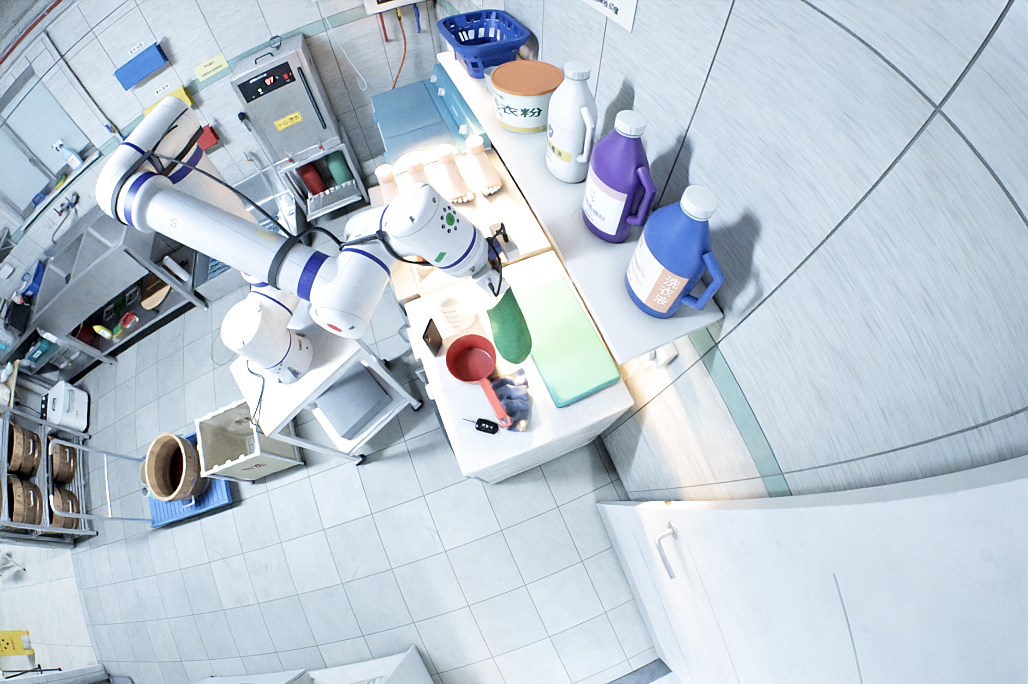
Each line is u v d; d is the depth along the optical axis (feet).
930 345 0.955
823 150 1.141
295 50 4.485
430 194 1.763
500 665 4.911
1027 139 0.357
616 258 2.370
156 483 4.757
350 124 7.155
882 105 0.802
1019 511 0.365
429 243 1.886
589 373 3.742
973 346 0.766
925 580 0.652
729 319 2.209
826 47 0.877
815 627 1.222
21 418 4.277
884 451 1.285
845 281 1.294
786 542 1.407
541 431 3.629
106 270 4.672
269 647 4.738
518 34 2.946
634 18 1.727
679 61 1.628
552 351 3.826
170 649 4.336
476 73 3.097
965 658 0.419
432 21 5.784
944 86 0.548
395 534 5.710
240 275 7.197
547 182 2.614
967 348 0.793
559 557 5.617
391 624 5.122
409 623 5.146
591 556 5.619
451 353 3.741
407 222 1.749
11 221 3.228
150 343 6.944
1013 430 0.620
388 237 1.933
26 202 3.398
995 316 0.655
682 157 2.012
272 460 5.408
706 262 1.646
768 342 1.927
